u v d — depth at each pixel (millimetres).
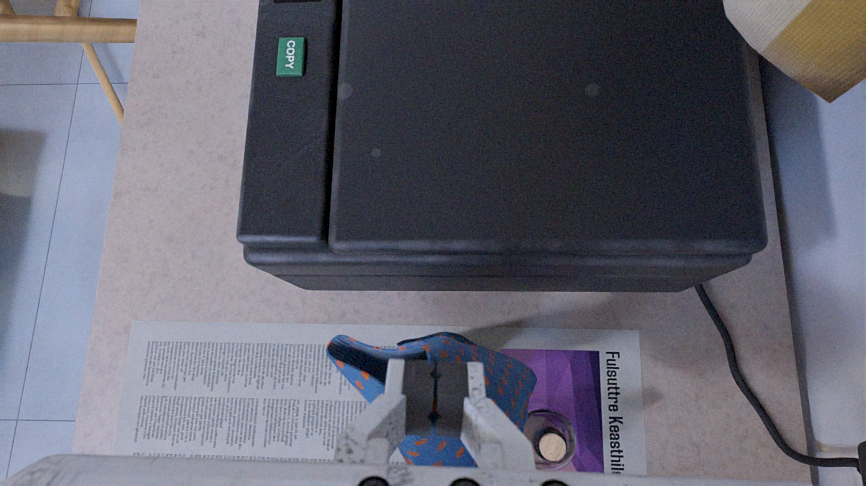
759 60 514
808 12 187
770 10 198
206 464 132
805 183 441
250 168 341
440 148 330
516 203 319
